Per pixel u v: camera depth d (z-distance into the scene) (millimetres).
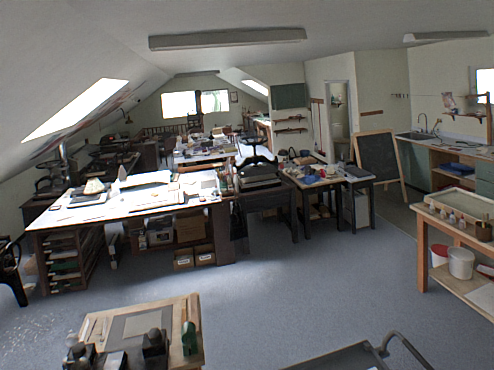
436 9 1654
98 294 2525
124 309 1378
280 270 2704
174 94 10087
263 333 1992
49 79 1532
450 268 2129
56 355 1863
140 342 1170
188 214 3365
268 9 1368
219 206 2840
